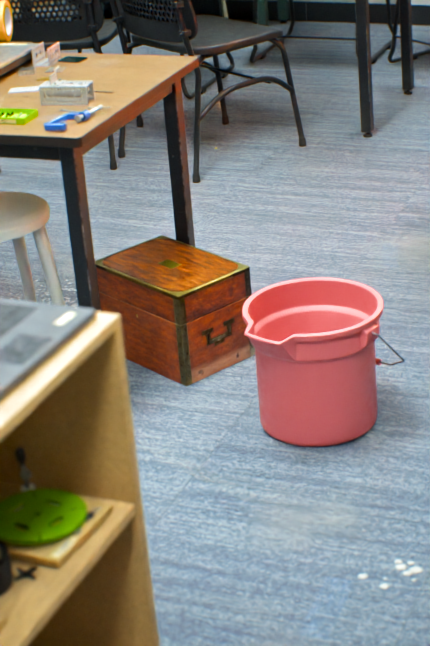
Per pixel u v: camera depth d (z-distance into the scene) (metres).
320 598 2.887
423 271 4.302
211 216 4.826
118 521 2.328
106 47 6.966
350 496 3.222
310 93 6.023
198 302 3.696
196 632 2.815
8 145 3.395
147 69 3.743
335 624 2.806
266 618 2.840
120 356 2.261
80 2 5.101
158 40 5.065
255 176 5.148
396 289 4.200
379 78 6.159
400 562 2.979
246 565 3.011
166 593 2.940
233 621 2.839
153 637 2.484
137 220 4.841
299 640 2.769
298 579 2.952
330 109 5.804
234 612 2.866
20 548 2.245
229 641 2.782
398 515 3.138
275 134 5.561
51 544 2.250
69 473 2.397
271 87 6.141
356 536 3.078
